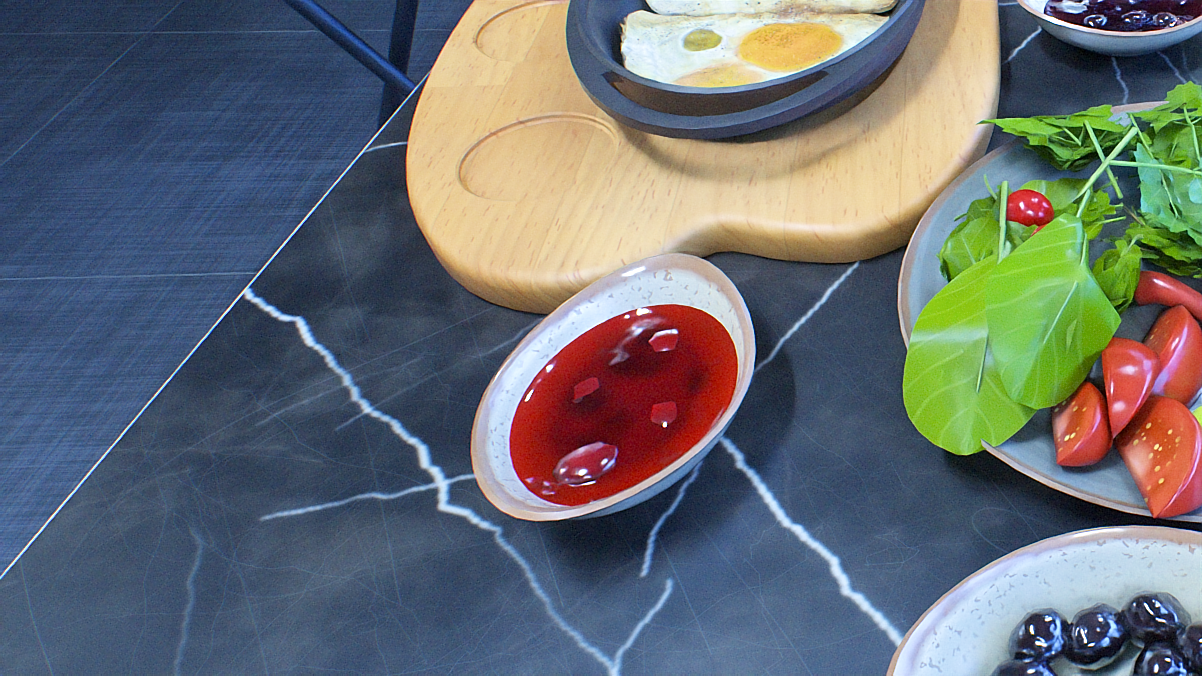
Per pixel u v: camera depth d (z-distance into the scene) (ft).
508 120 1.653
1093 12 1.921
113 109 5.644
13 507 3.933
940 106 1.709
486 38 1.834
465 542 1.204
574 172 1.586
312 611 1.141
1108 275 1.361
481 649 1.115
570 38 1.622
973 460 1.301
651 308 1.371
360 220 1.578
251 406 1.331
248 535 1.203
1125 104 1.836
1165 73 1.907
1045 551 1.108
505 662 1.106
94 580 1.159
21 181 5.218
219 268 4.833
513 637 1.126
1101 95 1.853
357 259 1.520
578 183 1.569
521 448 1.215
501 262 1.432
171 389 1.347
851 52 1.611
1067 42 1.862
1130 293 1.354
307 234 1.554
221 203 5.143
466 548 1.199
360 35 6.203
